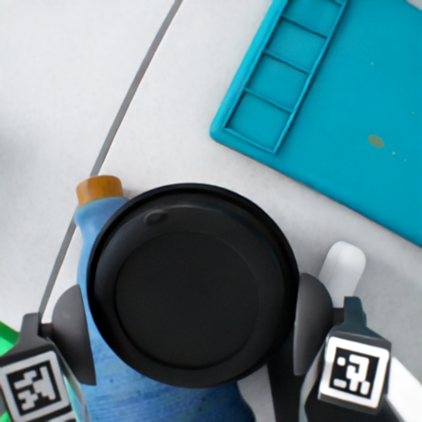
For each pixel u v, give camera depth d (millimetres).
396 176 250
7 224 321
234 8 263
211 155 279
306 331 113
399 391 82
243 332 121
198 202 121
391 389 87
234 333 121
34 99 305
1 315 334
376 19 236
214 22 266
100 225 241
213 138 264
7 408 83
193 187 125
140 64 294
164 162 283
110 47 294
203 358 123
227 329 121
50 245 320
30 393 89
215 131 258
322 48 240
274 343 130
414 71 239
